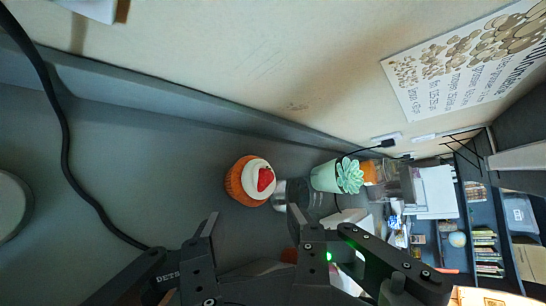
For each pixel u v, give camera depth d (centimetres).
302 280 5.5
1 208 9.8
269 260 25.8
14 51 9.2
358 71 19.6
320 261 6.3
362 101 27.5
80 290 12.4
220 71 17.6
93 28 10.1
